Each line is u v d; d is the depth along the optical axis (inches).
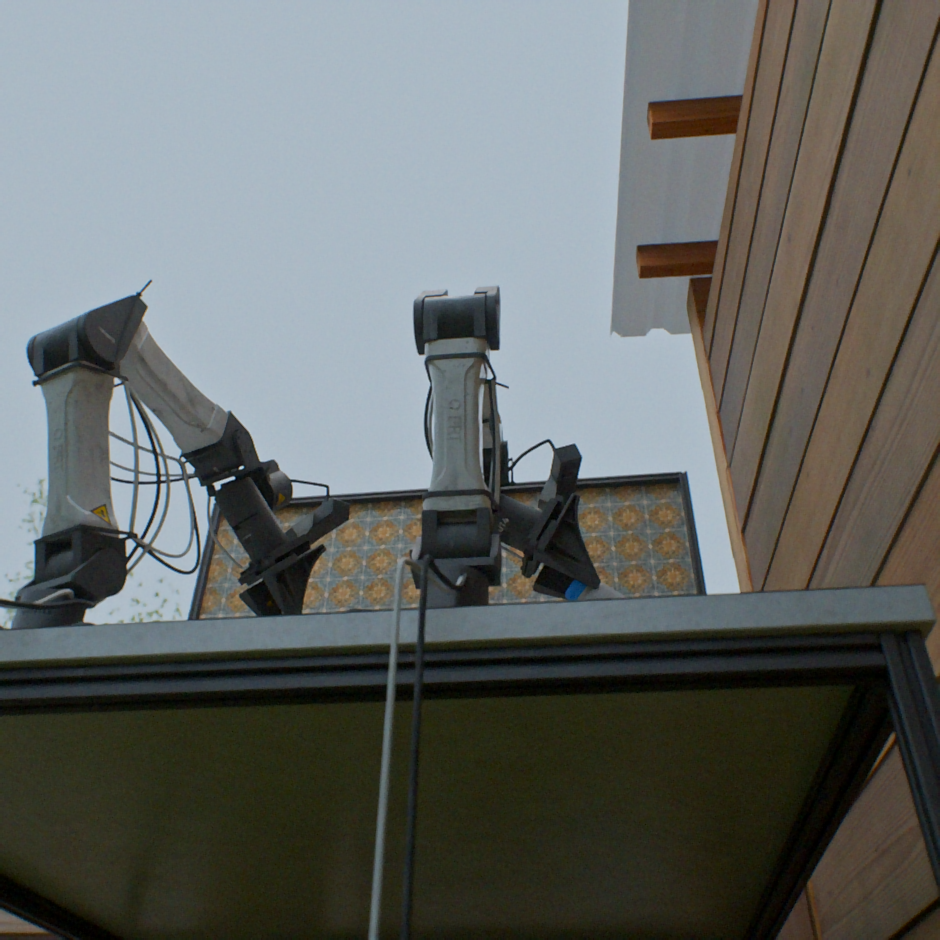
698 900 53.66
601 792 40.13
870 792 53.53
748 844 45.24
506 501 46.47
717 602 29.22
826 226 57.62
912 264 44.36
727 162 95.09
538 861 48.44
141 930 63.78
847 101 52.23
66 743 37.35
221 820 44.54
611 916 57.17
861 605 28.47
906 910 48.33
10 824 45.89
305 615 31.13
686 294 108.96
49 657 31.56
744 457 82.49
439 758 37.55
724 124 86.37
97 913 60.20
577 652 29.30
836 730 33.93
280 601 47.06
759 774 37.97
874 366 49.89
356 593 84.22
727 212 85.64
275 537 48.52
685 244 102.15
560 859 48.06
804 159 61.24
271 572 46.78
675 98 89.50
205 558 88.35
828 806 37.17
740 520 84.86
